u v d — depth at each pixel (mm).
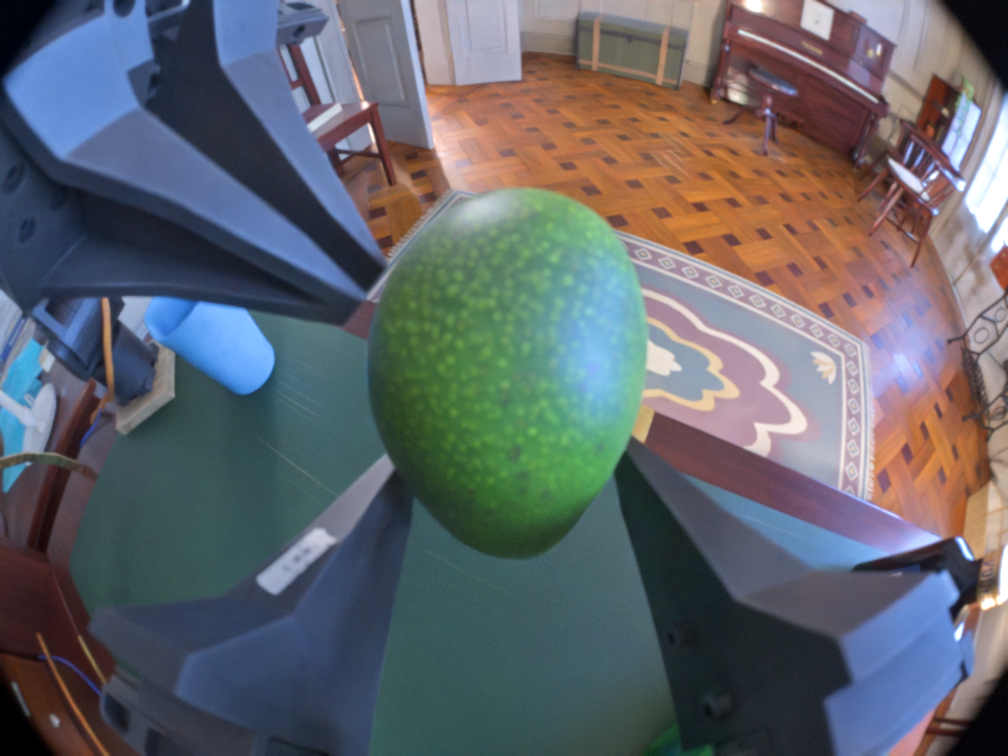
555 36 2627
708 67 2240
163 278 52
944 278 1282
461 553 205
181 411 262
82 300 161
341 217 61
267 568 54
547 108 2019
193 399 267
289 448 241
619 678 163
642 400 1049
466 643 180
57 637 131
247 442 245
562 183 1572
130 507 219
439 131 1923
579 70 2467
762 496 204
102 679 125
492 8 1781
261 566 54
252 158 55
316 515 218
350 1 1122
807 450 923
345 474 231
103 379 211
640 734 142
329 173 60
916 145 1261
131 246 52
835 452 905
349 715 53
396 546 83
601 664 168
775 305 1186
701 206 1477
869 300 1195
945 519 681
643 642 172
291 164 54
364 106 1247
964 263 1101
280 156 53
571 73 2416
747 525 55
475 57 2133
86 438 255
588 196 1517
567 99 2098
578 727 150
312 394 261
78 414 305
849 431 929
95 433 258
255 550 207
